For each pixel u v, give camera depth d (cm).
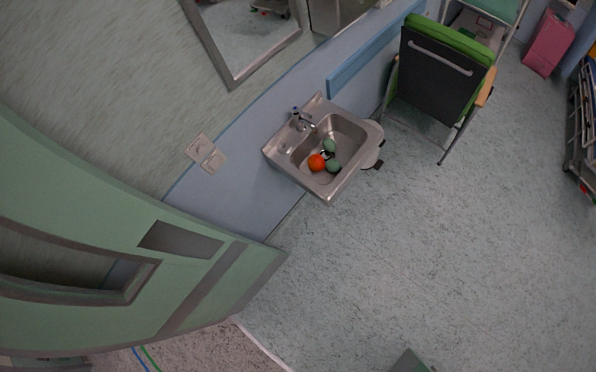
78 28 23.9
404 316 141.1
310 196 184.2
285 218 173.0
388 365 128.2
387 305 146.0
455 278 145.4
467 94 108.7
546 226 144.4
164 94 50.0
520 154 173.3
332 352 137.3
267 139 98.7
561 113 182.9
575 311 106.0
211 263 78.5
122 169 50.3
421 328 135.6
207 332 150.2
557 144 170.1
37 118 24.8
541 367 95.9
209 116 66.6
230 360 140.2
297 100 99.0
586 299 105.9
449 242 156.3
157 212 45.2
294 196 162.5
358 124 102.4
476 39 208.3
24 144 15.6
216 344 145.9
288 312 152.2
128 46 35.4
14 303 15.9
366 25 103.4
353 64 113.7
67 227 26.7
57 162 21.6
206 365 138.9
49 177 21.0
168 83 49.1
